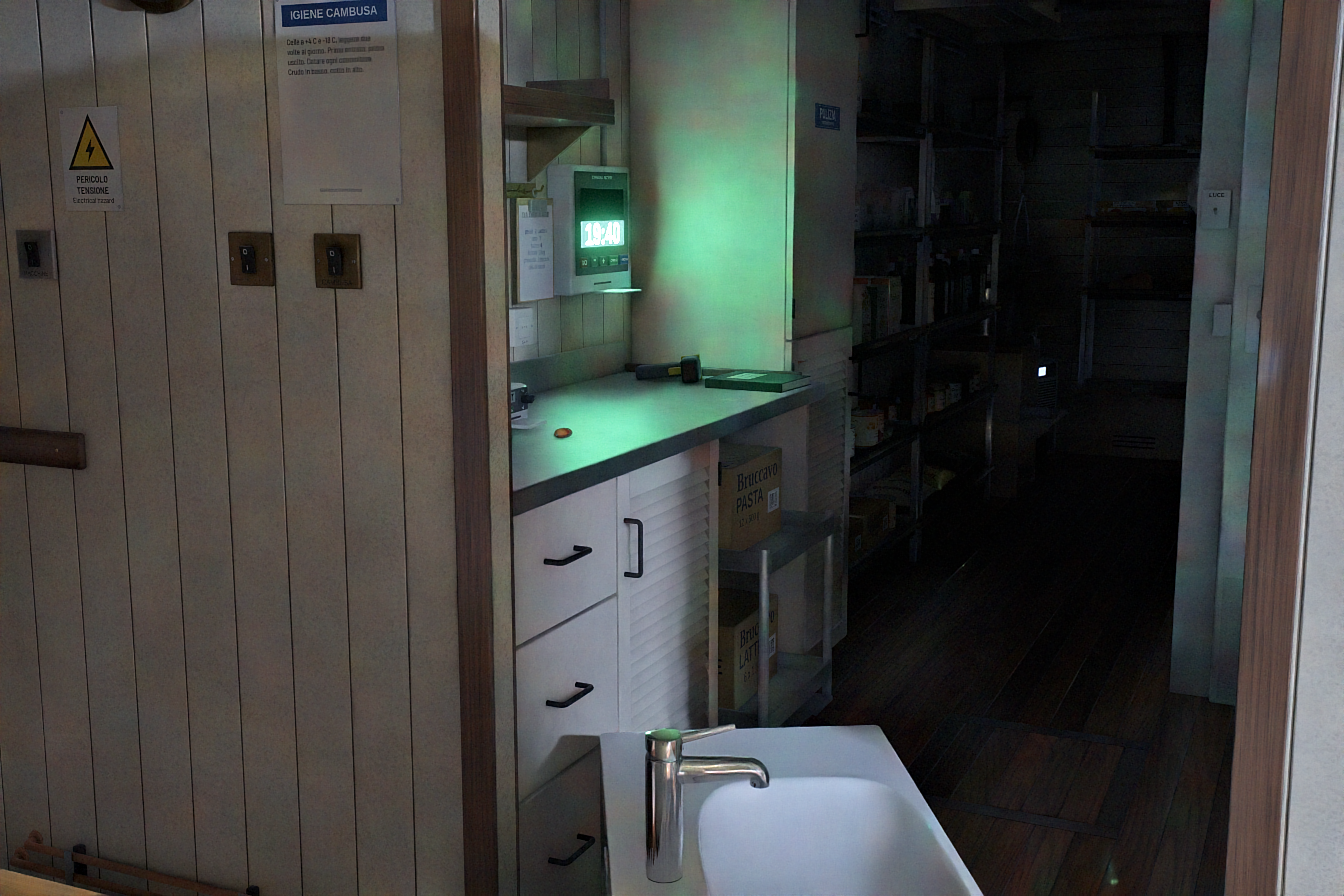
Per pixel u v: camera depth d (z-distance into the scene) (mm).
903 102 5915
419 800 2177
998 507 6300
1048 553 5480
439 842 2173
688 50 3568
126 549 2356
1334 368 1556
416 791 2177
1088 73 7391
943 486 5853
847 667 4142
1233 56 3628
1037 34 6729
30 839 2535
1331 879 1637
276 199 2121
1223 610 3762
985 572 5200
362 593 2164
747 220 3569
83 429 2356
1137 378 7551
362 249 2070
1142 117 7350
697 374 3420
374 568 2148
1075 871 2890
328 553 2180
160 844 2424
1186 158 7313
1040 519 6063
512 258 3194
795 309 3578
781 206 3526
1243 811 1654
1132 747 3541
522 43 3173
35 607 2466
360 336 2095
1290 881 1656
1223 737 3610
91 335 2318
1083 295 7281
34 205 2327
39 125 2296
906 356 6224
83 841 2501
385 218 2045
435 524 2088
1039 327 7751
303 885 2302
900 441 4963
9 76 2307
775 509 3364
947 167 6642
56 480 2399
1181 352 7455
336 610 2190
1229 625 3762
